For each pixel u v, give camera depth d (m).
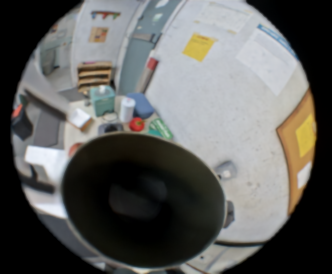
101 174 0.138
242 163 0.262
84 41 0.573
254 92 0.184
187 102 0.429
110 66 1.283
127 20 0.655
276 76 0.087
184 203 0.184
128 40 0.811
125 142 0.127
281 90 0.088
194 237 0.076
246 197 0.227
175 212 0.180
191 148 0.471
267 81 0.127
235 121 0.271
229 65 0.222
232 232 0.223
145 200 0.225
